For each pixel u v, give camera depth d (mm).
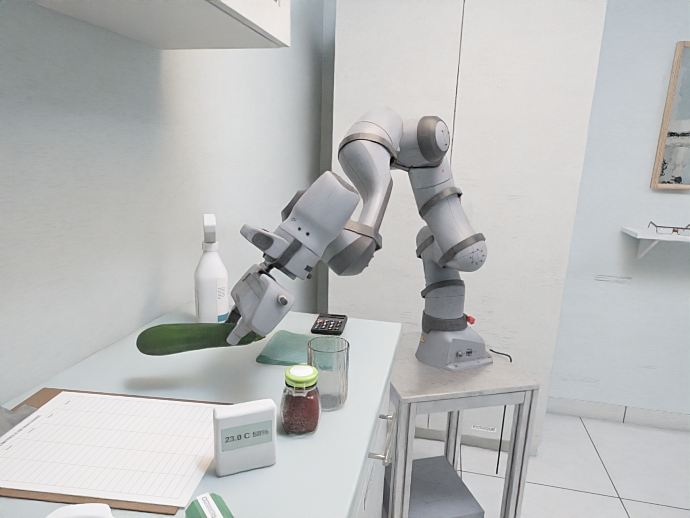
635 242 2145
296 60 1910
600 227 2163
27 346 763
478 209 1823
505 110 1723
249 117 1517
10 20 688
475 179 1800
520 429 1257
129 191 976
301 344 955
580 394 2356
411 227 1896
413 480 1501
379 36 1763
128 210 978
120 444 621
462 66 1723
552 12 1622
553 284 1823
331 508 528
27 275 752
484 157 1776
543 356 1894
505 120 1731
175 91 1106
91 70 847
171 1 688
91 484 546
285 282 2009
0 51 677
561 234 1776
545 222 1779
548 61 1658
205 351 921
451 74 1737
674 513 1741
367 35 1772
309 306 2416
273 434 584
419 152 1064
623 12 1960
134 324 1029
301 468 593
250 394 766
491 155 1769
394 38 1753
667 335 2203
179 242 1177
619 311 2227
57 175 793
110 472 567
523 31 1654
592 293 2236
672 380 2243
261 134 1624
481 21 1676
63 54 785
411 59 1756
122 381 794
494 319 1905
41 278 779
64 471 566
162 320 1076
